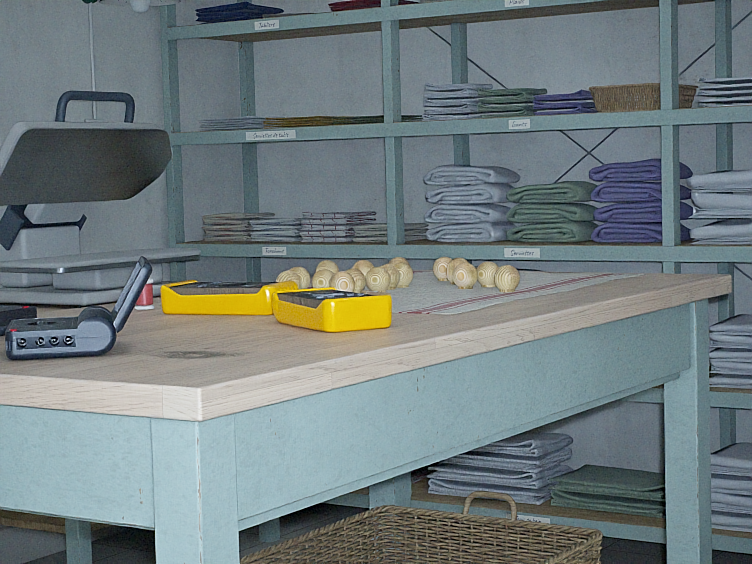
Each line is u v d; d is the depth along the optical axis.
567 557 2.475
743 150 4.131
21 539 4.248
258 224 4.819
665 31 3.772
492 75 4.531
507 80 4.505
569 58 4.391
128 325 1.989
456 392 1.871
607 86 3.916
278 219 4.604
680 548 2.557
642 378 2.354
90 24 4.444
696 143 4.202
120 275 3.964
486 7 4.036
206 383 1.423
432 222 4.308
